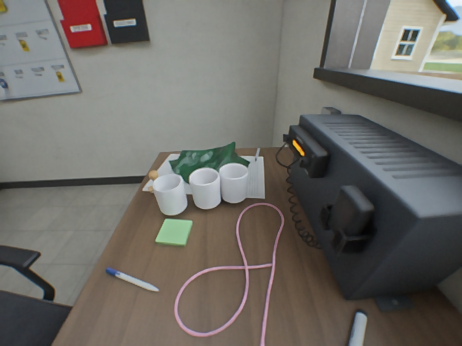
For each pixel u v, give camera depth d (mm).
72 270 1129
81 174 1859
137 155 1756
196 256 418
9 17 1074
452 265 263
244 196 543
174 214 507
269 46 1272
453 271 277
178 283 365
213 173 537
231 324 302
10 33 1124
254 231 474
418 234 205
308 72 878
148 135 1644
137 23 1122
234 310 321
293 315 309
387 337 270
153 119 1561
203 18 1163
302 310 315
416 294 320
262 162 760
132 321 306
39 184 1914
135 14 1093
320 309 314
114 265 398
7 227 1442
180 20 1164
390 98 402
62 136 1606
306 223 487
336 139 360
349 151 316
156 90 1425
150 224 501
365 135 376
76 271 1123
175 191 470
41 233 1387
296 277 367
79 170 1829
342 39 661
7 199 1770
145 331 294
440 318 284
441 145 323
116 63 1295
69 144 1656
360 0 589
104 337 285
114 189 1870
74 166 1799
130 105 1482
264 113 1565
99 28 1123
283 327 295
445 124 314
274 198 576
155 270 389
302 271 377
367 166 273
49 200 1742
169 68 1337
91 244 1303
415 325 280
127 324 302
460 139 292
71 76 1311
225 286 359
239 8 1136
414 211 193
